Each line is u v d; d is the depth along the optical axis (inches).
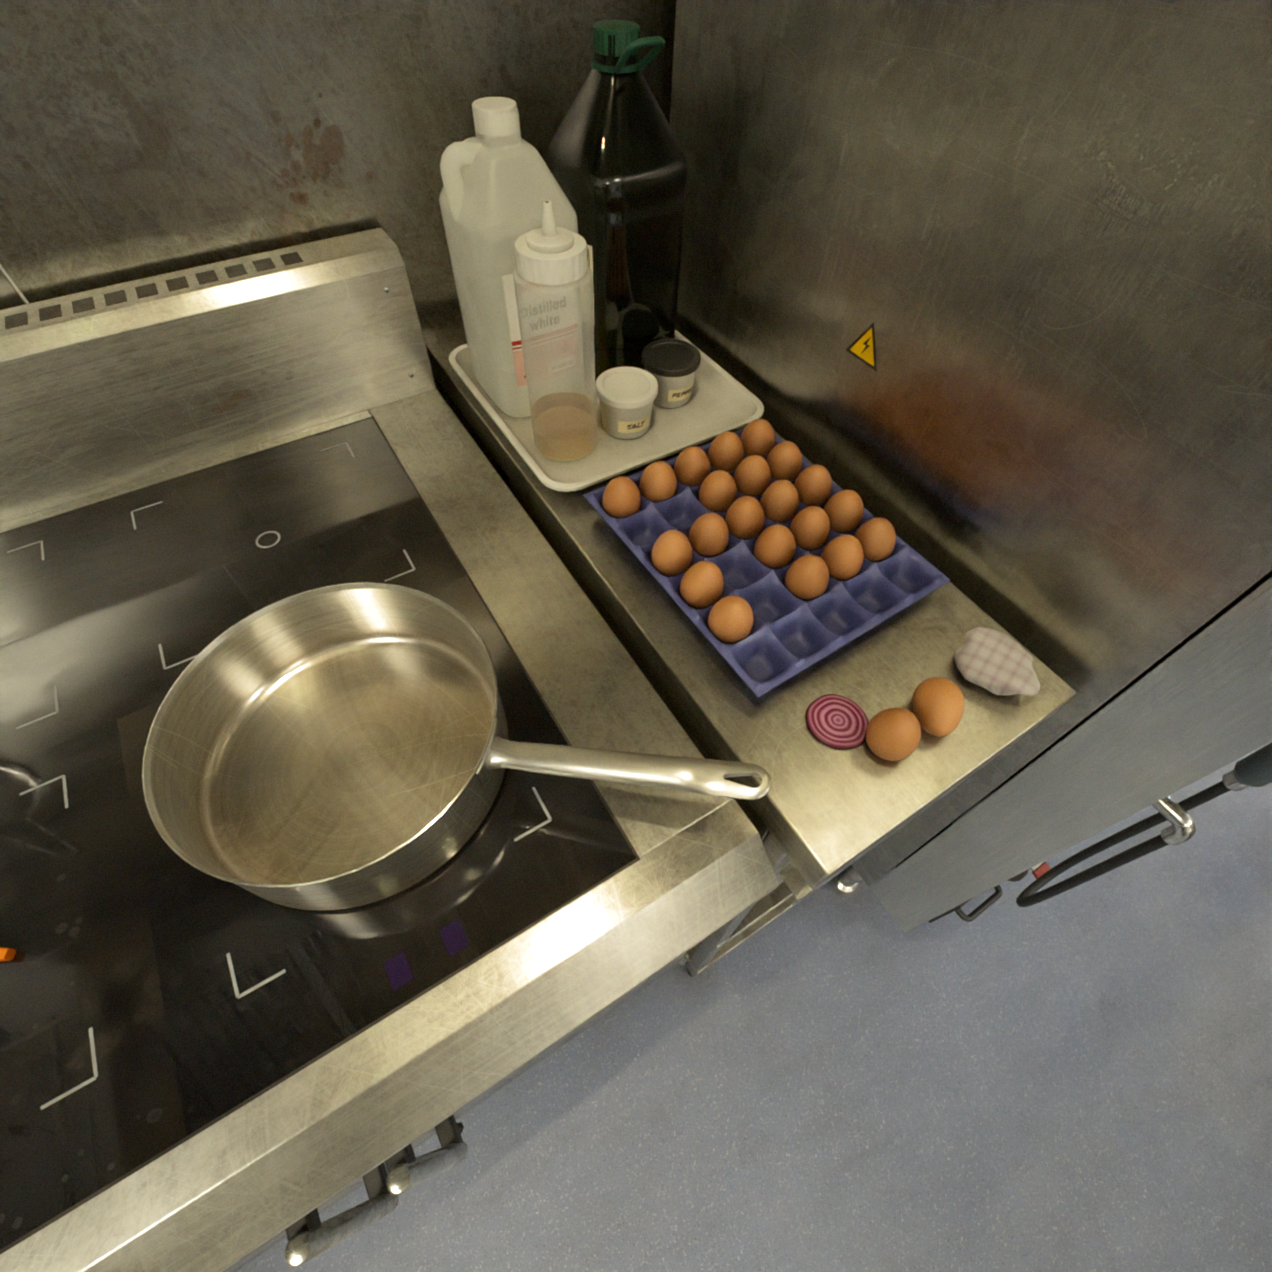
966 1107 45.78
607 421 31.42
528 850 20.54
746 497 26.54
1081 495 21.62
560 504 29.25
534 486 29.93
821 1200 42.52
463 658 24.27
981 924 53.27
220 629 25.28
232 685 22.03
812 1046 47.79
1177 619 20.59
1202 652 20.33
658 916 19.82
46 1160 15.57
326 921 19.10
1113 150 16.92
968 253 21.45
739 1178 43.10
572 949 18.87
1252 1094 46.59
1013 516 24.18
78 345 25.41
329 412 33.01
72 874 19.62
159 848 20.19
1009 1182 43.31
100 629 25.10
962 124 19.88
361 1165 16.72
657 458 30.05
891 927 52.95
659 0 30.79
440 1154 26.91
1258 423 16.73
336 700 23.25
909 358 25.20
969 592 27.52
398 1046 17.29
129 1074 16.69
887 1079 46.68
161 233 27.07
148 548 27.70
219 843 19.99
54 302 25.94
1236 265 15.79
